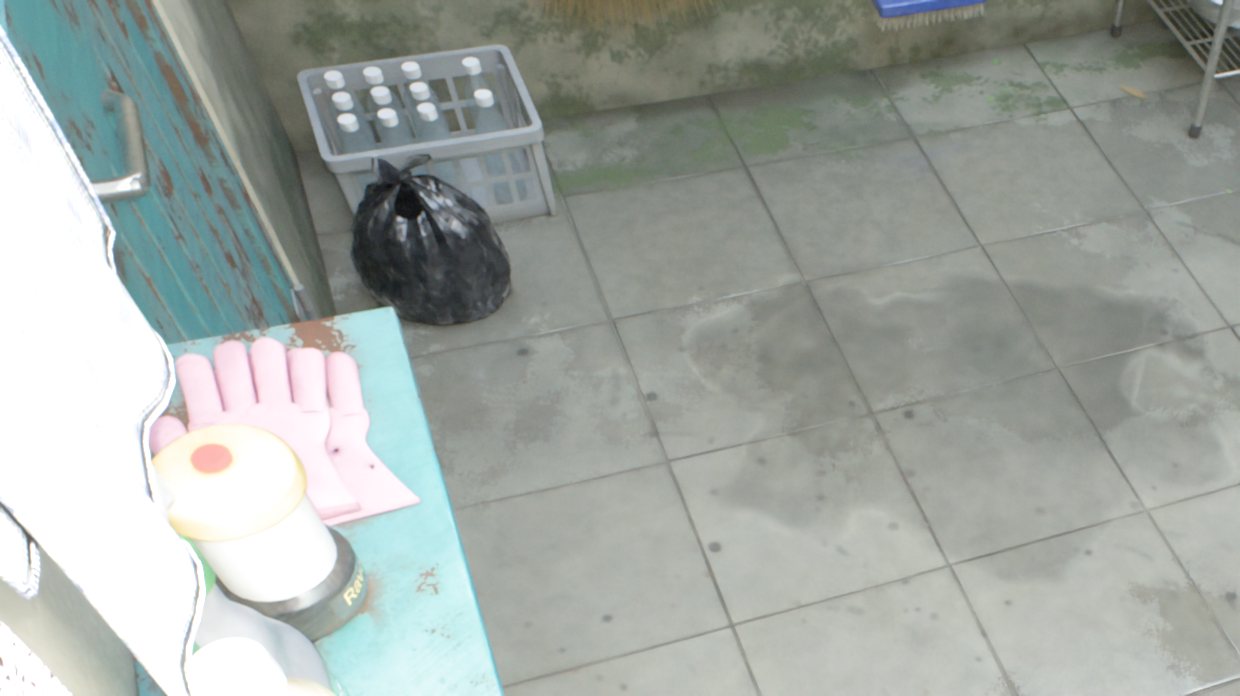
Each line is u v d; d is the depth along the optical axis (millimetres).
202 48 1913
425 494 881
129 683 778
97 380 388
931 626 2131
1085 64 3086
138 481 393
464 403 2328
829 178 2774
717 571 2161
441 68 2577
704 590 2137
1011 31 3074
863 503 2271
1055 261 2681
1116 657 2125
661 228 2639
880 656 2089
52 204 366
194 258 1466
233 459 721
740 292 2552
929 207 2748
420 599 832
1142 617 2176
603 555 2161
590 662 2040
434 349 2397
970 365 2489
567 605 2098
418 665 804
